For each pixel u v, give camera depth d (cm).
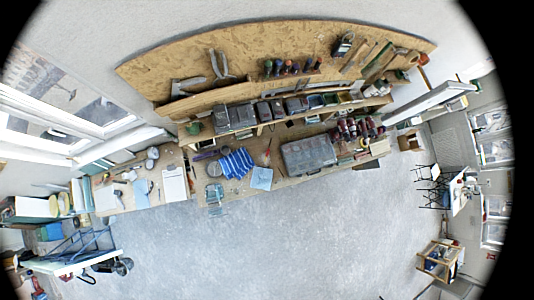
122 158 122.0
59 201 136.5
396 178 205.5
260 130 111.3
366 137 103.5
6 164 39.1
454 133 156.4
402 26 41.2
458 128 147.6
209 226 198.9
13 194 78.4
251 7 37.2
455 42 37.7
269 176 119.7
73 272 150.3
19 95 25.6
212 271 191.0
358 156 117.9
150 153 117.3
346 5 36.4
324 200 202.6
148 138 103.5
